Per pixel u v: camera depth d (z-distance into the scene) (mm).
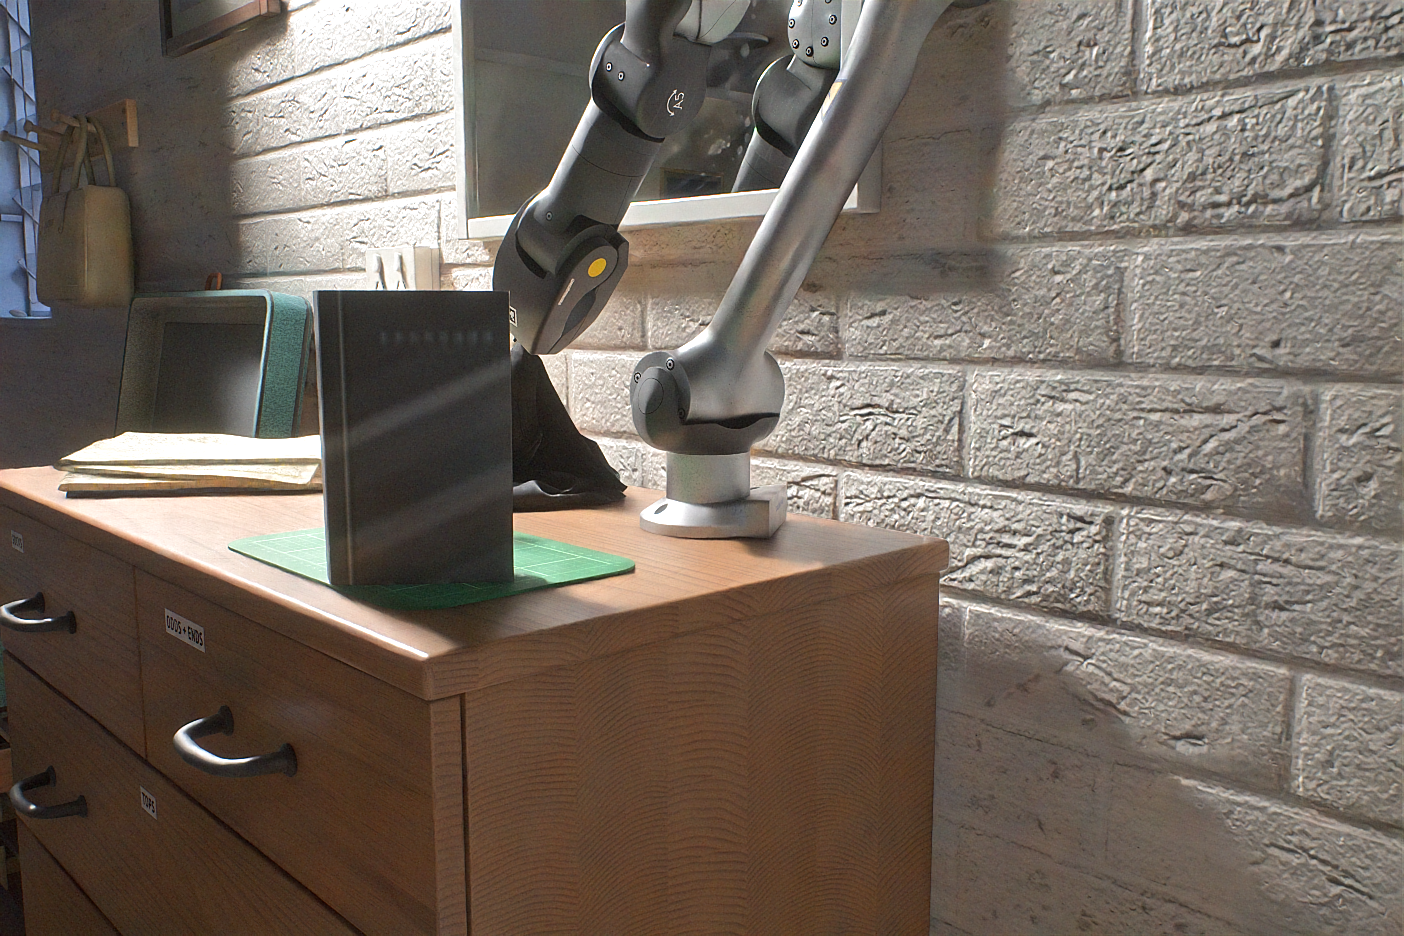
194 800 868
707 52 894
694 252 1064
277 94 1640
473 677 596
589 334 1183
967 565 880
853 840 843
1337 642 696
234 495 1072
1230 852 755
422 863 616
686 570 767
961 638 891
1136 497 780
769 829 779
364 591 698
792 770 789
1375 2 650
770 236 821
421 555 712
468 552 716
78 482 1055
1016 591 851
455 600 677
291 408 1592
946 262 869
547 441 1076
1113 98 766
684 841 726
